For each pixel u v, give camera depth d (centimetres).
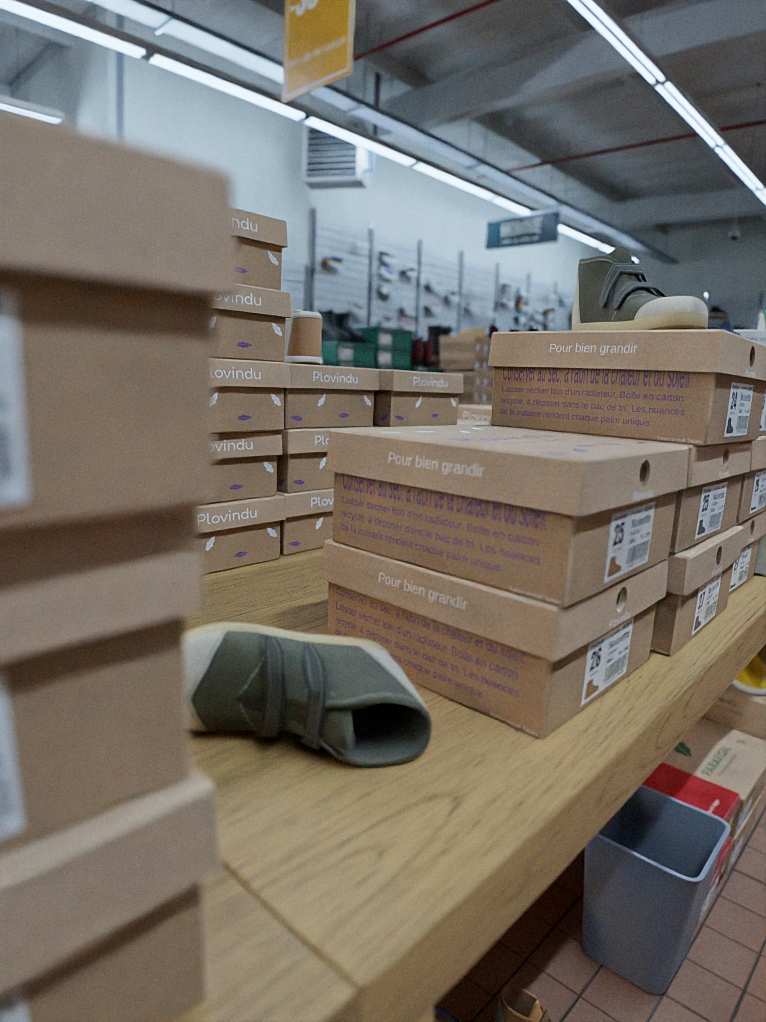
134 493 17.4
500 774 38.9
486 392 502.8
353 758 38.6
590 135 807.0
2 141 13.2
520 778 38.6
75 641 17.4
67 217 14.4
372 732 42.6
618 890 107.9
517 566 42.5
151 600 19.0
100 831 18.7
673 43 485.4
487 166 705.2
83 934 18.4
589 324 67.6
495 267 994.0
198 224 17.0
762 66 594.7
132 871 19.4
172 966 21.8
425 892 29.3
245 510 77.9
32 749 17.5
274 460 80.9
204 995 23.1
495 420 67.2
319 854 31.5
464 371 494.6
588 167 924.6
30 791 17.7
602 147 829.9
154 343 17.1
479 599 44.6
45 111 571.2
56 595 16.9
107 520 17.7
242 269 72.8
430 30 571.3
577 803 37.8
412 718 42.0
